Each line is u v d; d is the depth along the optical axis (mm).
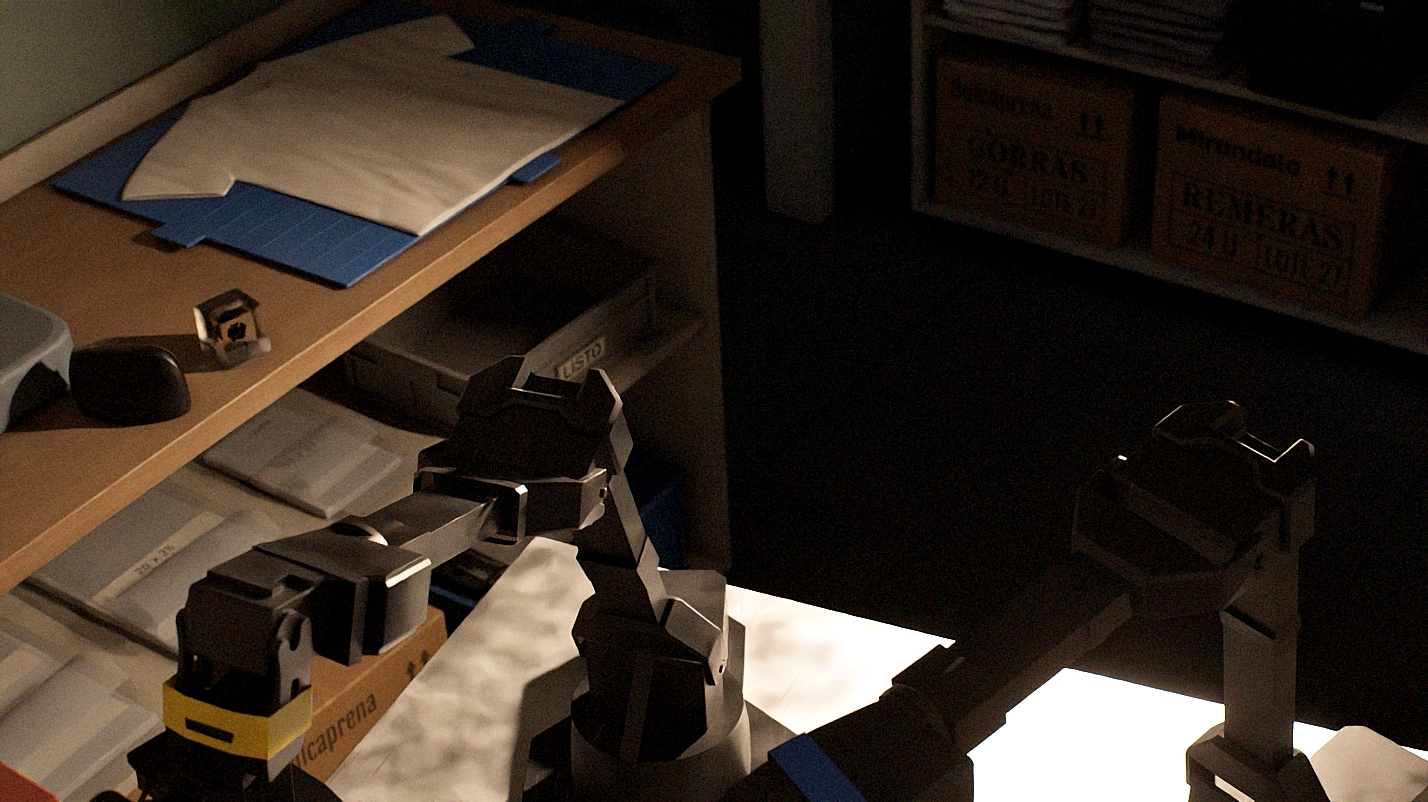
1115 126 3532
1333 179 3330
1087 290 3732
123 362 1902
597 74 2492
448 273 2170
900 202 4029
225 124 2418
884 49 4012
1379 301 3466
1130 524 1092
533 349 2513
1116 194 3596
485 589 2810
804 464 3324
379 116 2413
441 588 2839
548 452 1202
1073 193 3644
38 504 1815
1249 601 1197
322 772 2388
